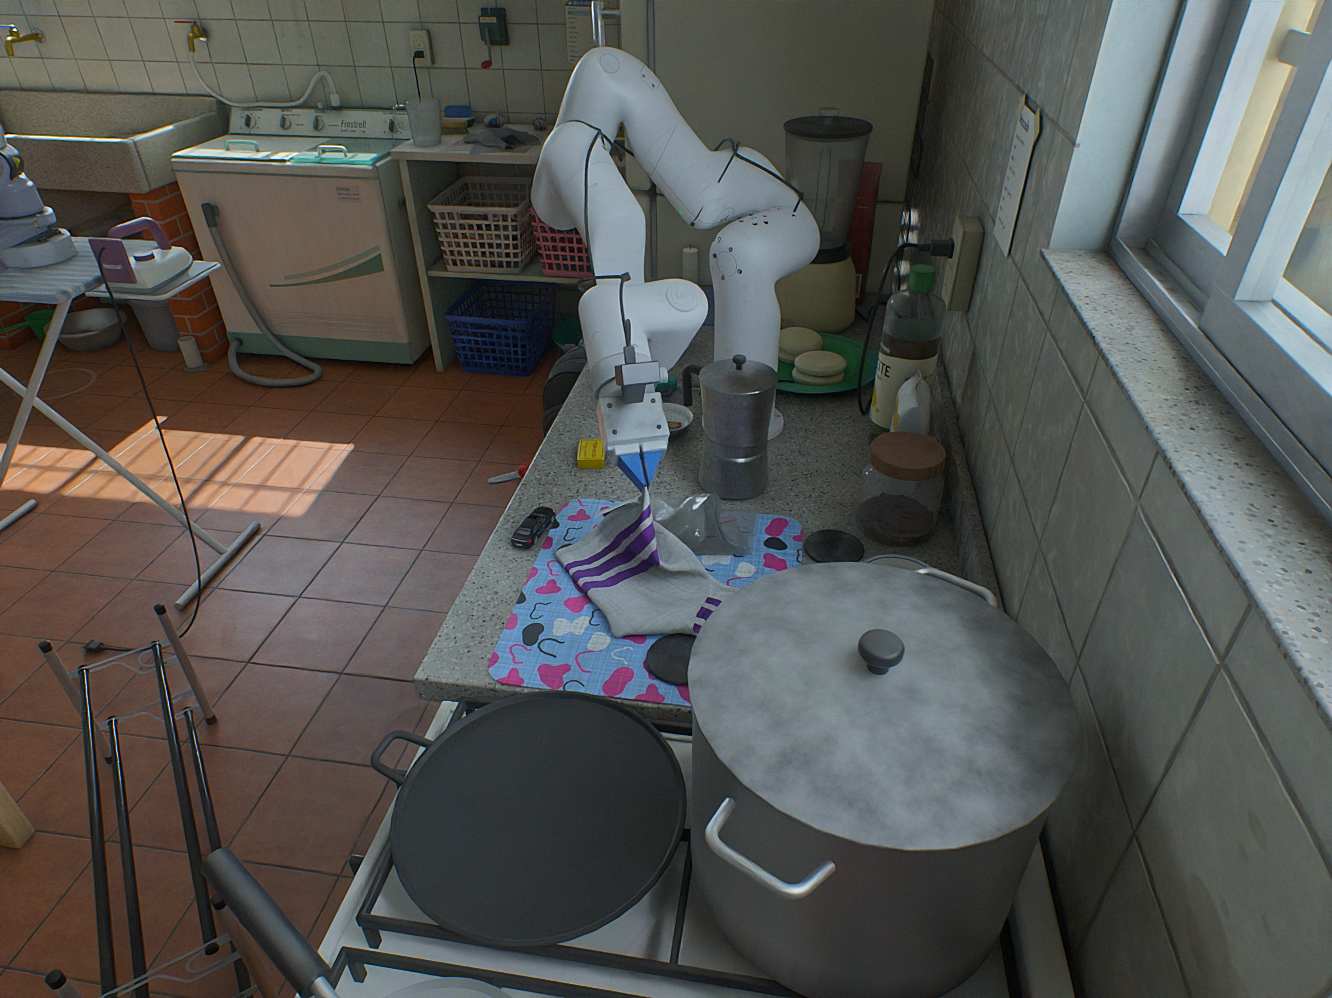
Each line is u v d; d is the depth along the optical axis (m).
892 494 1.152
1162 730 0.511
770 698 0.557
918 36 1.507
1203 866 0.453
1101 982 0.569
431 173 3.214
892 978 0.564
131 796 1.808
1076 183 0.800
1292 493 0.482
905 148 1.612
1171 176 0.773
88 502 2.719
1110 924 0.562
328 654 2.147
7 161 1.842
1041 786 0.507
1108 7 0.727
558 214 1.146
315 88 3.378
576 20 3.085
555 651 0.909
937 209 1.574
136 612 2.286
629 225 1.068
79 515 2.660
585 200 1.037
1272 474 0.498
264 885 1.638
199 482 2.809
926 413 1.081
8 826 1.679
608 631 0.934
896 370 1.161
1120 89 0.752
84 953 1.538
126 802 1.668
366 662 2.122
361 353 3.470
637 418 0.972
